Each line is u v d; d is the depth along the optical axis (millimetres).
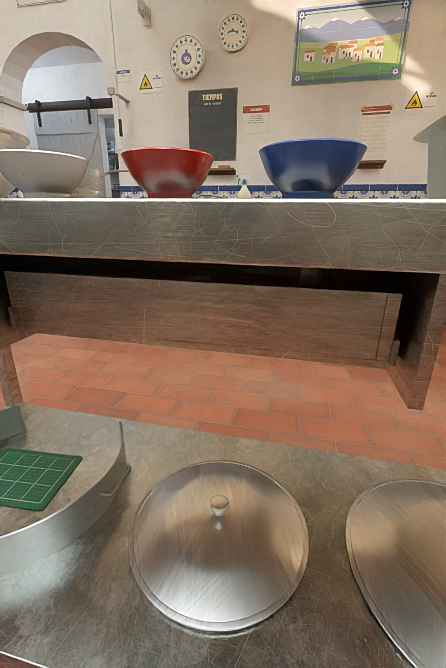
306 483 820
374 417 1428
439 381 1747
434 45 2129
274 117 2464
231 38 2339
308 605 564
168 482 798
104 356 2002
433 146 297
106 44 2554
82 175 301
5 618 541
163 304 334
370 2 2123
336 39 2223
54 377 1741
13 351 2058
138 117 2679
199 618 534
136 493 785
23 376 1747
